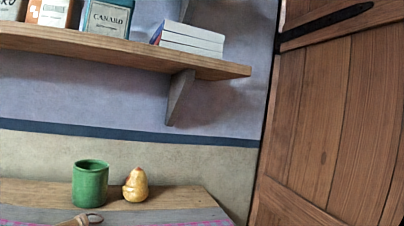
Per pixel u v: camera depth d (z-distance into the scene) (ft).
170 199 1.904
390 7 1.180
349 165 1.475
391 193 1.110
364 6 1.394
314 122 1.892
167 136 2.244
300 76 2.148
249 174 2.638
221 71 1.561
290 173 2.111
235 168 2.562
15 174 1.758
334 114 1.682
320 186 1.712
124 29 1.512
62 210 1.421
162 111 2.205
